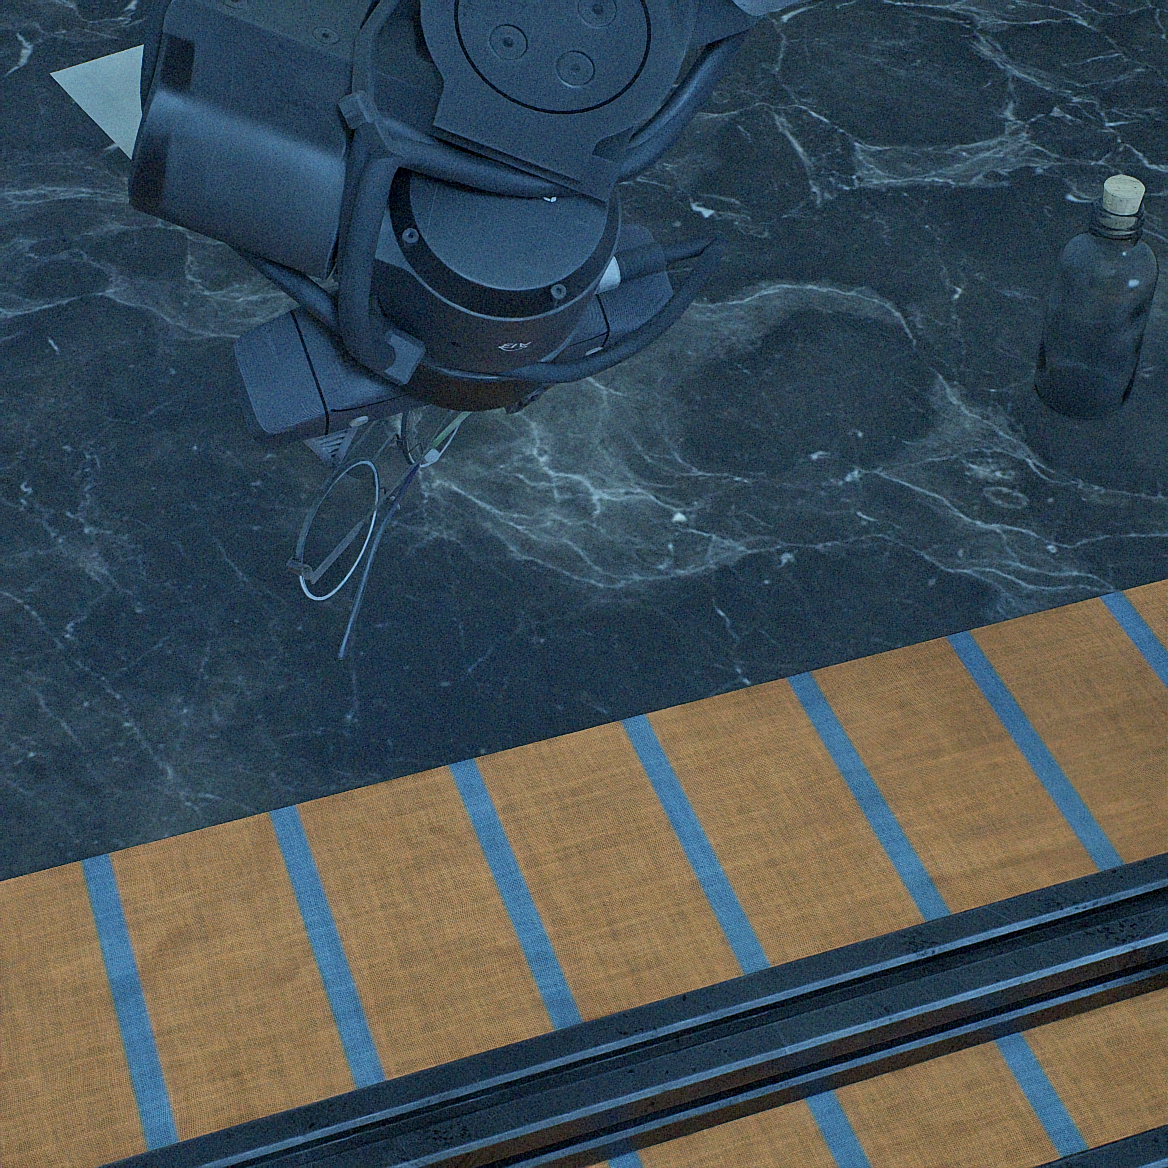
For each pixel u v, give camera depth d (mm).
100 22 1109
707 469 864
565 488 856
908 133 1040
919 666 788
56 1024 676
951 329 930
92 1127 650
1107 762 756
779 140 1035
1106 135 1039
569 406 892
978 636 799
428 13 472
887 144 1033
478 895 713
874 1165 642
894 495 854
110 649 792
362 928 703
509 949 697
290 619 803
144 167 521
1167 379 906
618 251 637
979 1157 644
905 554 830
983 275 958
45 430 880
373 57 488
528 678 782
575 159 492
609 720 768
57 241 973
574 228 534
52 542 832
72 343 920
